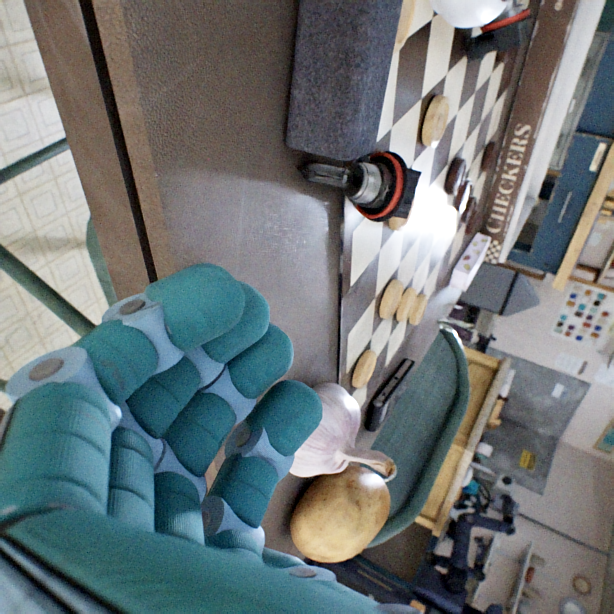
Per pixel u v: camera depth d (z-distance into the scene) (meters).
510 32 0.318
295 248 0.234
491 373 3.223
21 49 0.803
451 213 0.496
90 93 0.134
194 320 0.102
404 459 0.751
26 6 0.128
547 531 5.307
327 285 0.286
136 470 0.095
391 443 0.751
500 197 0.660
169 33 0.129
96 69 0.129
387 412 0.520
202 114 0.150
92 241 0.516
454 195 0.478
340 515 0.353
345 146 0.181
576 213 1.973
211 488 0.138
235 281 0.108
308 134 0.185
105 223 0.167
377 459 0.272
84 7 0.120
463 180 0.483
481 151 0.515
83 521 0.054
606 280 4.700
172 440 0.125
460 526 3.011
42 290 0.595
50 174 0.923
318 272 0.268
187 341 0.103
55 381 0.083
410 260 0.421
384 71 0.182
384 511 0.387
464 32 0.329
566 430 5.986
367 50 0.166
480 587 4.655
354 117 0.176
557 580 4.937
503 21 0.313
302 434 0.146
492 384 3.099
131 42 0.121
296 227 0.228
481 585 4.735
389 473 0.274
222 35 0.145
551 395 5.771
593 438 5.856
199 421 0.129
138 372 0.095
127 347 0.093
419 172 0.230
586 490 5.654
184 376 0.118
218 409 0.133
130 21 0.119
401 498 0.712
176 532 0.103
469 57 0.337
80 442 0.072
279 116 0.185
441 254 0.526
